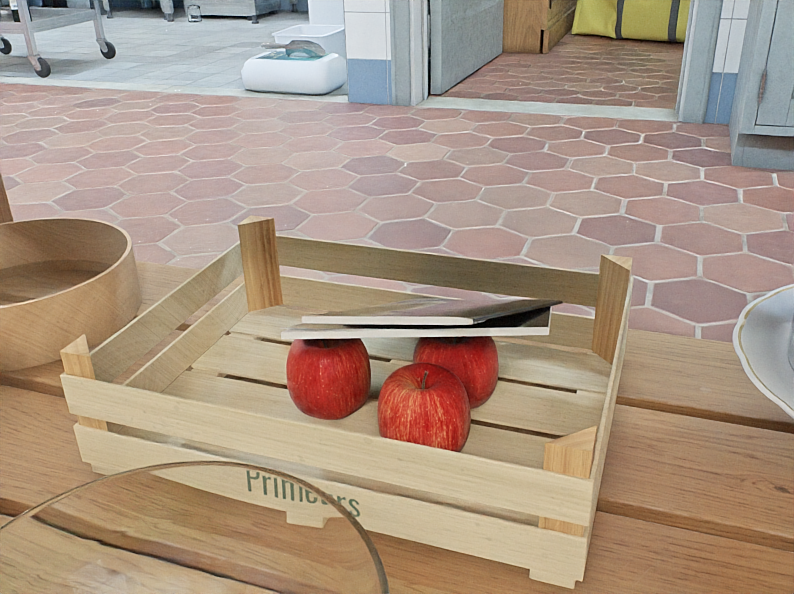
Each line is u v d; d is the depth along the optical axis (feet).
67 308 2.592
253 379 2.489
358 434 1.708
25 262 3.234
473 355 2.147
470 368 2.144
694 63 7.528
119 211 5.971
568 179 6.350
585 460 1.545
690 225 5.413
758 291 4.505
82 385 1.945
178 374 2.443
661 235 5.272
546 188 6.171
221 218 5.780
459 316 1.850
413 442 1.951
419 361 2.196
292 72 9.214
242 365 2.492
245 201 6.091
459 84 9.653
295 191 6.274
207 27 14.687
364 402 2.238
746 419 2.253
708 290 4.529
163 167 6.937
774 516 1.885
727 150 6.933
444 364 2.146
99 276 2.669
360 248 2.644
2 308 2.480
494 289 2.539
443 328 1.964
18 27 10.496
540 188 6.183
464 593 1.703
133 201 6.166
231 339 2.642
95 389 1.935
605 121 7.914
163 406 1.878
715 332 4.100
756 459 2.075
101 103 9.263
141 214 5.897
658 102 8.562
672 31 11.538
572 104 8.586
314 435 1.751
